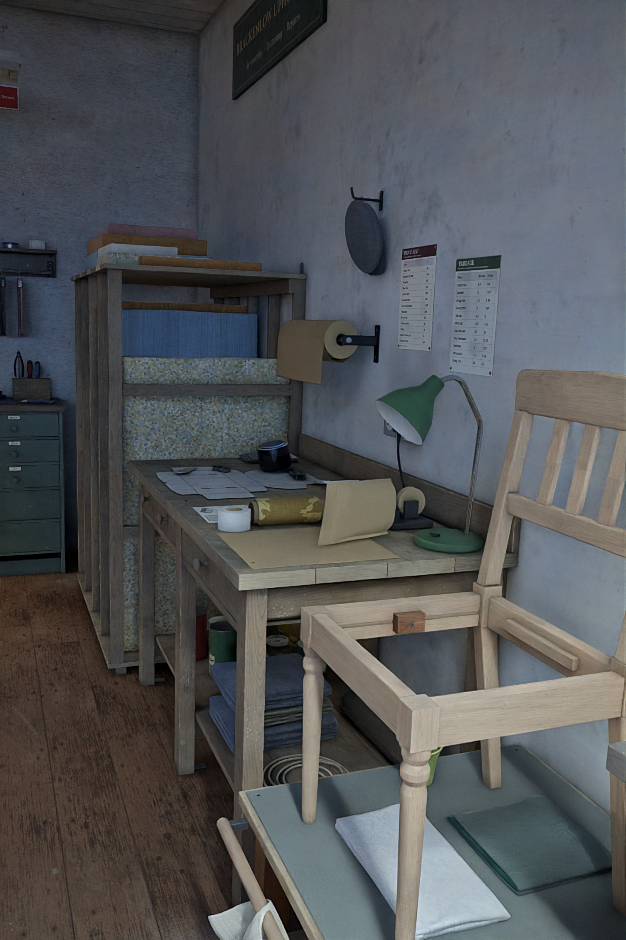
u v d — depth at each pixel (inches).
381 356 105.22
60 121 180.55
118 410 122.28
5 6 173.17
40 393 184.09
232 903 78.79
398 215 99.77
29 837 88.10
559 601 73.39
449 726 47.17
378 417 106.56
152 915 77.16
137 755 105.38
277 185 140.53
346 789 69.06
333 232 118.54
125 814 92.75
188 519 87.71
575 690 50.02
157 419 126.09
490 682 67.74
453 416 89.28
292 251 134.62
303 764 63.48
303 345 112.42
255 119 150.75
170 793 97.14
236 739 75.72
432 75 91.29
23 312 184.47
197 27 182.58
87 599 157.72
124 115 184.91
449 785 70.17
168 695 122.53
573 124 69.78
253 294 145.44
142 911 77.64
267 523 85.43
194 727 100.56
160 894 80.02
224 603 78.89
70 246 185.58
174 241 149.64
